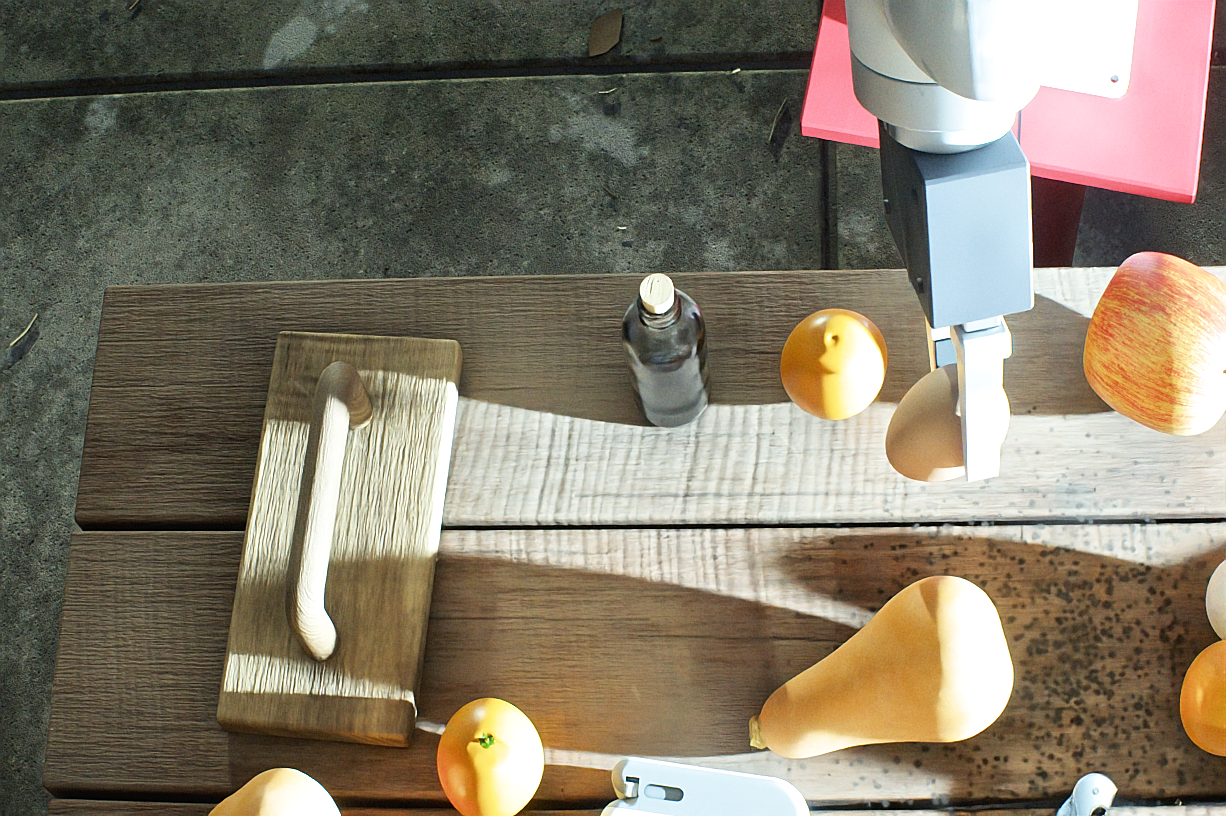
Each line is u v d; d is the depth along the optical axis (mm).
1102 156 1115
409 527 1018
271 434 1044
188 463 1061
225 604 1029
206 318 1092
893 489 1019
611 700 992
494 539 1029
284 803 923
